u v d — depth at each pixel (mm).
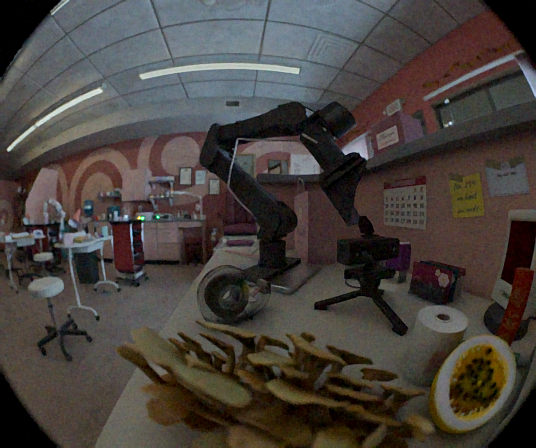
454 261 247
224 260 572
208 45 1564
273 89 2696
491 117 110
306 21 1239
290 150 3824
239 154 3640
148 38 1144
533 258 51
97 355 680
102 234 1635
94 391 400
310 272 406
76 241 1086
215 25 1248
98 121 2381
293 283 340
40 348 338
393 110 2077
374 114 2580
